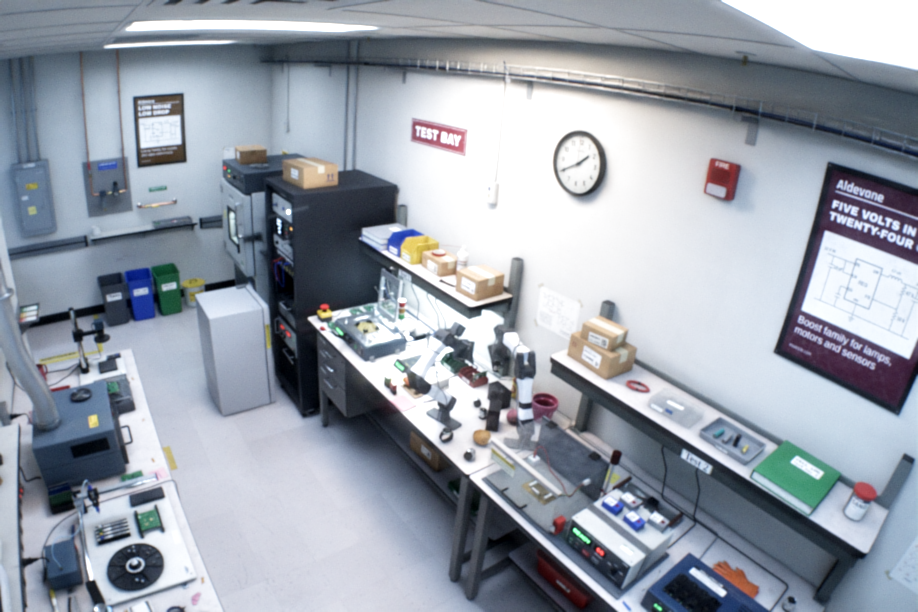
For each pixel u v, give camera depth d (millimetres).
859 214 1508
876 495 1407
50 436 1962
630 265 2371
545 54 2513
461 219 3326
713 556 1973
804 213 1678
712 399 2128
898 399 1475
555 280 2776
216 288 6157
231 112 5496
